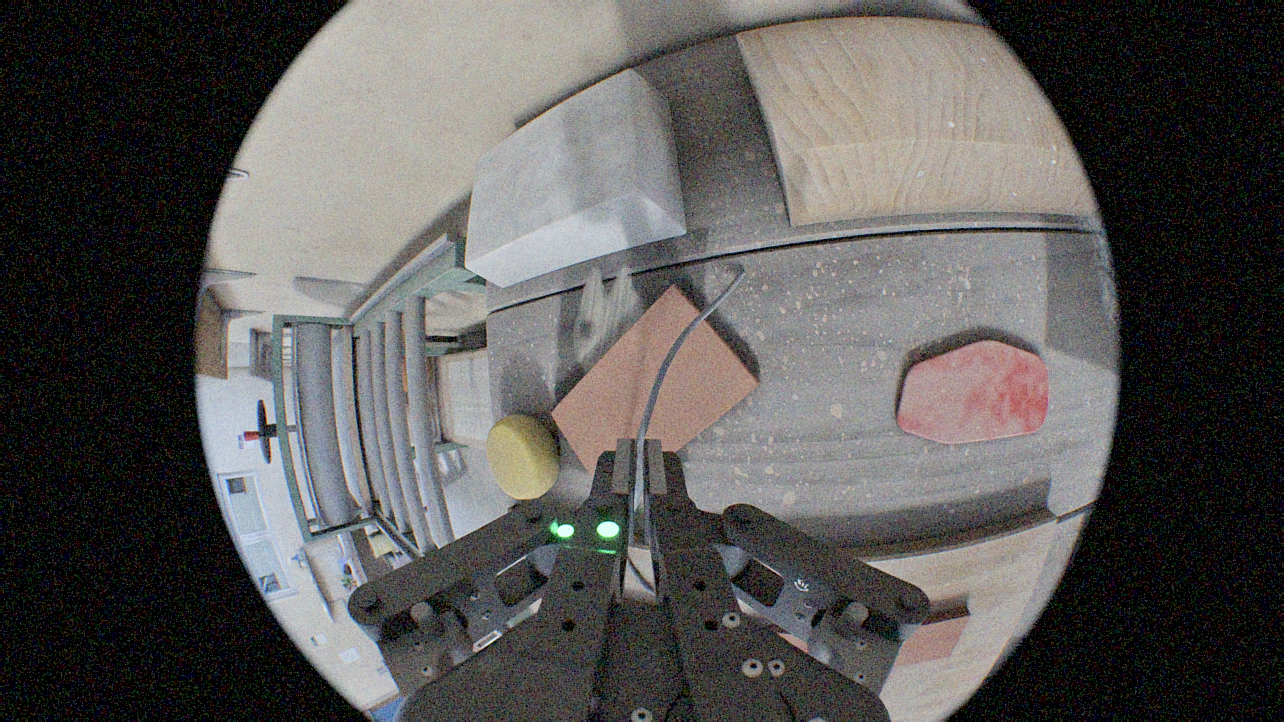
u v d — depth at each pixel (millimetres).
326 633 1276
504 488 200
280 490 1510
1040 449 81
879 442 129
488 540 59
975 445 104
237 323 443
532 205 166
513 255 187
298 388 390
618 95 142
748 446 158
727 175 162
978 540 87
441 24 110
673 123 176
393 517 472
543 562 67
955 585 88
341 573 1876
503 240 176
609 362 183
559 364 212
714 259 168
